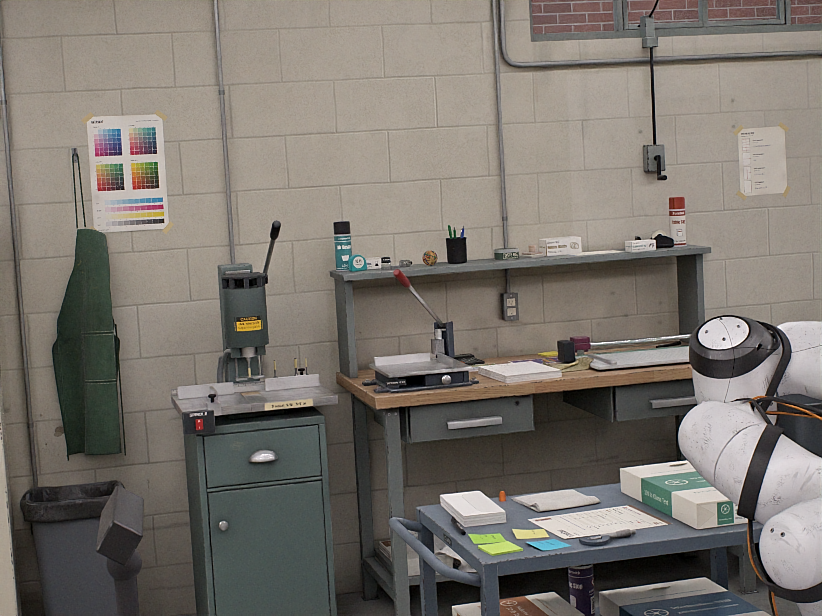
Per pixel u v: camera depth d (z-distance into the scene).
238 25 5.716
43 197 5.592
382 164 5.905
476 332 6.064
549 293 6.128
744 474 1.913
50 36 5.547
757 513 1.913
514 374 5.418
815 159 6.374
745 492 1.901
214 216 5.758
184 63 5.678
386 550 5.798
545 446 6.183
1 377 5.612
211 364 5.806
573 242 5.989
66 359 5.662
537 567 3.345
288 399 5.304
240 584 5.326
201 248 5.756
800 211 6.378
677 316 6.279
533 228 6.085
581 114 6.093
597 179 6.136
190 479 5.562
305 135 5.818
